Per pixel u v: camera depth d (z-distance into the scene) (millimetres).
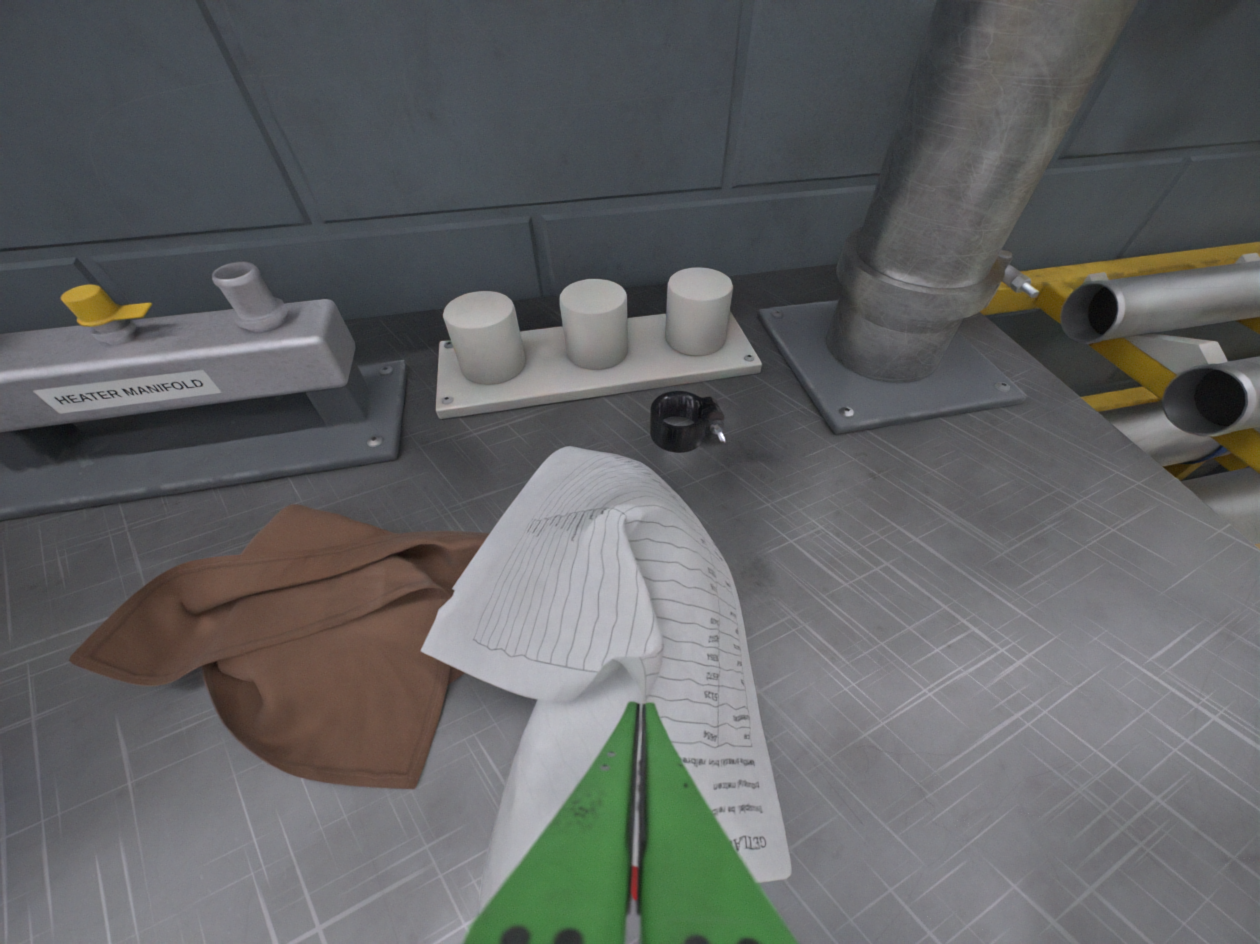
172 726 274
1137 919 225
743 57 455
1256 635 310
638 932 222
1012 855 240
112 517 363
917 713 280
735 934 81
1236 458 849
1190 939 221
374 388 440
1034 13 266
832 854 240
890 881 233
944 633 310
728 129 496
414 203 480
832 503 374
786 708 282
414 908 226
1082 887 232
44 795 253
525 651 233
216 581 307
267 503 372
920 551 348
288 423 412
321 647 289
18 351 333
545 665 222
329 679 283
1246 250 720
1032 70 282
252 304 334
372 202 472
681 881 93
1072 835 245
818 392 440
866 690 288
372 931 221
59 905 226
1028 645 306
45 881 232
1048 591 329
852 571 338
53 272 457
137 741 269
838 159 538
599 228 536
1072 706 283
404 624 302
